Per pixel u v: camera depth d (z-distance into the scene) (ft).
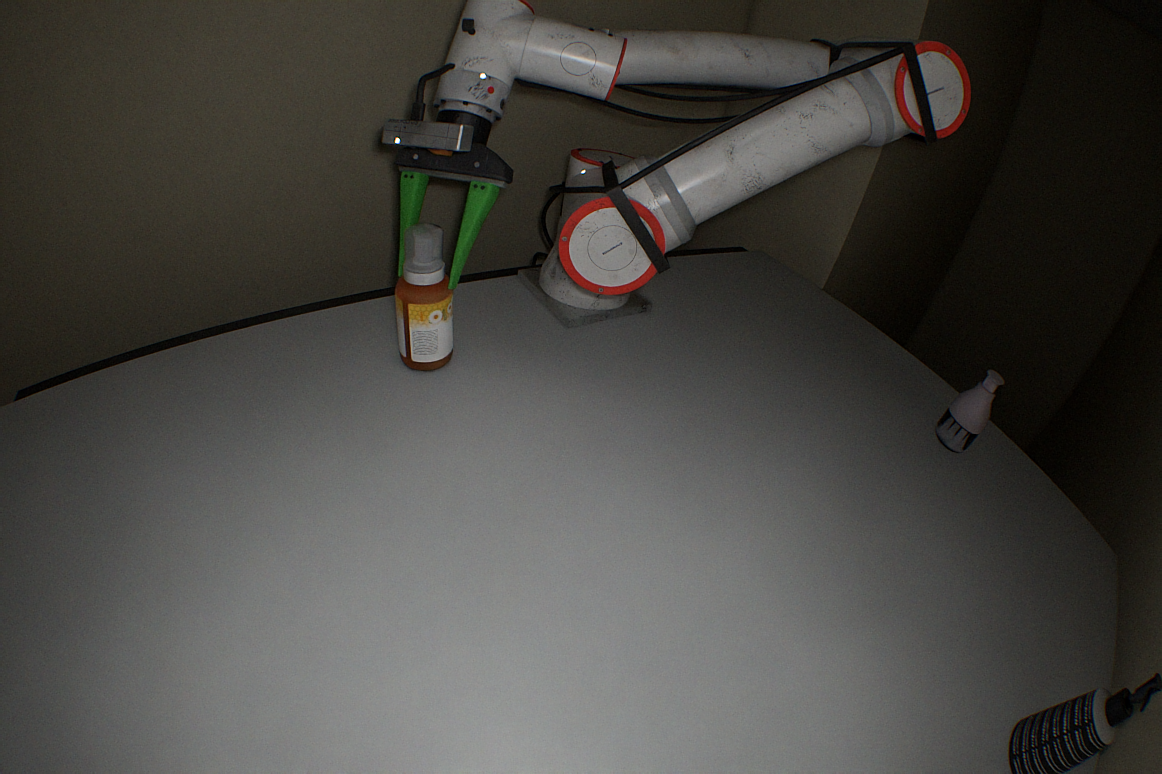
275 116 2.067
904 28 2.252
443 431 1.523
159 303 2.236
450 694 0.894
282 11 1.662
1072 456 3.666
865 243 3.717
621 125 3.515
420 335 1.599
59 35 0.786
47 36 0.722
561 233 1.543
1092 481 2.716
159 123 1.612
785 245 3.926
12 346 1.481
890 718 0.921
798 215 3.715
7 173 0.977
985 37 2.721
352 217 2.809
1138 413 2.291
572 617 1.109
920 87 1.088
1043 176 4.689
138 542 0.907
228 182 2.129
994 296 6.212
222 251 2.361
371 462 1.362
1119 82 2.590
